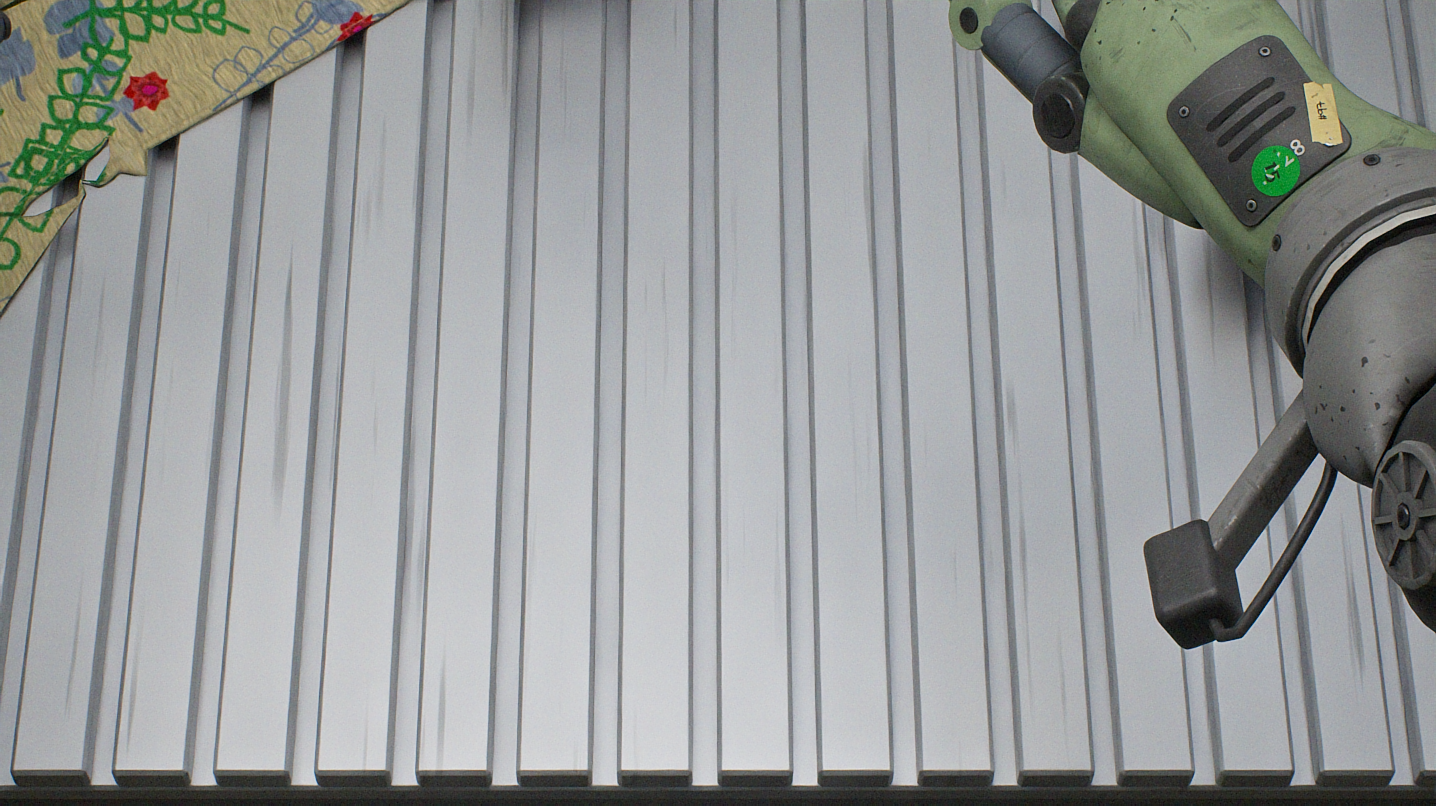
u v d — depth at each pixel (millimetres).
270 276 1105
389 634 1034
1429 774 1015
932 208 1124
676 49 1158
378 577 1045
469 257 1110
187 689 1023
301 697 1035
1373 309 710
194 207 1119
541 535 1054
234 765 1009
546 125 1140
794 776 1023
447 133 1139
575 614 1039
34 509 1069
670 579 1046
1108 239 1118
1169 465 1085
